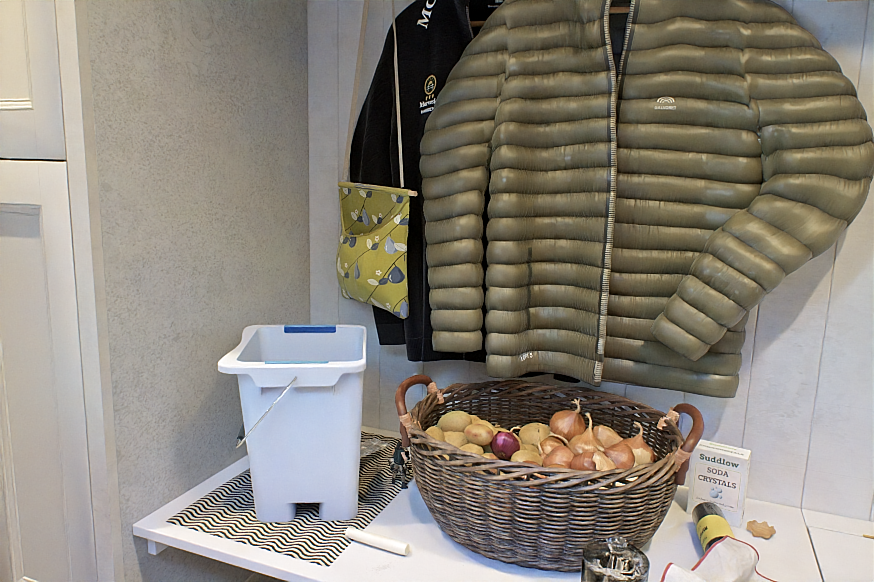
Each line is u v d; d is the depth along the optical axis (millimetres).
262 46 1520
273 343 1498
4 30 1153
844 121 1200
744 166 1268
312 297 1801
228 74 1422
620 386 1516
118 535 1252
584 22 1298
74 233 1148
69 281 1171
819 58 1200
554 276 1427
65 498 1273
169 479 1365
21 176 1176
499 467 1086
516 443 1297
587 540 1093
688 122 1308
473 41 1397
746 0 1228
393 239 1528
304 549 1209
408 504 1384
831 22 1253
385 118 1569
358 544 1232
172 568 1397
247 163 1508
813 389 1364
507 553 1146
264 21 1519
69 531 1280
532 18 1338
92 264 1144
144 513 1309
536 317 1449
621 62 1313
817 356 1352
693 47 1279
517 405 1509
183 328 1364
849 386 1338
